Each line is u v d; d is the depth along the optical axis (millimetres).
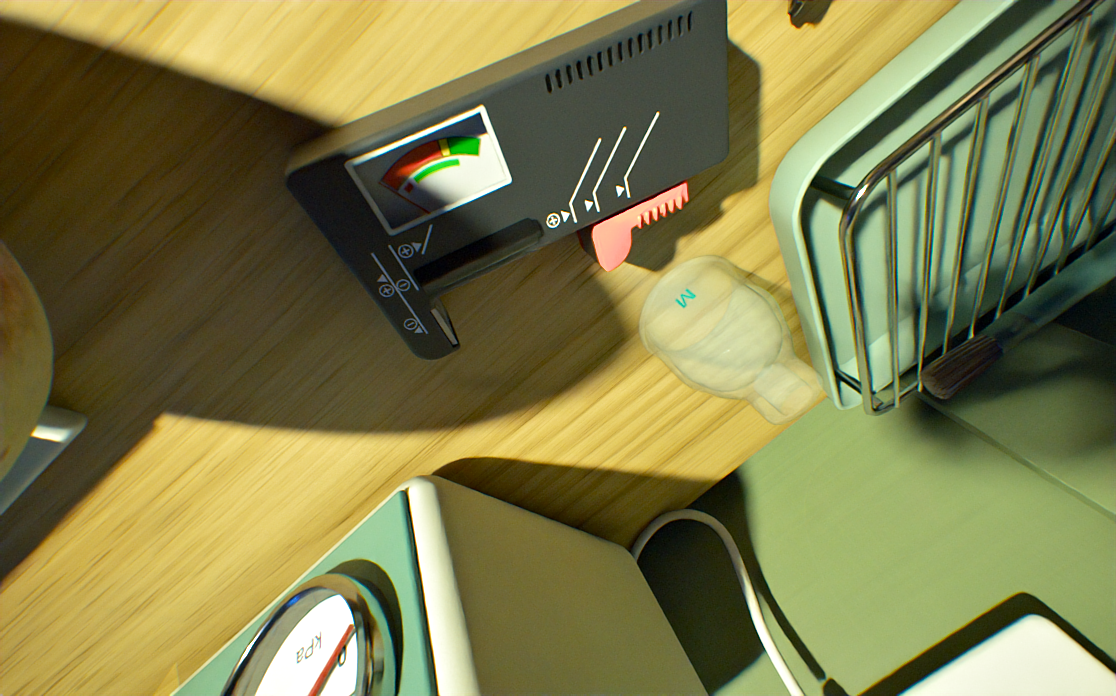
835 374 252
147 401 119
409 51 97
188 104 89
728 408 239
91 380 111
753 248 174
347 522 175
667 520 277
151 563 151
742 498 313
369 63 96
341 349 132
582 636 159
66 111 84
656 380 200
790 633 262
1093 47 178
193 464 135
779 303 202
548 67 90
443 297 135
